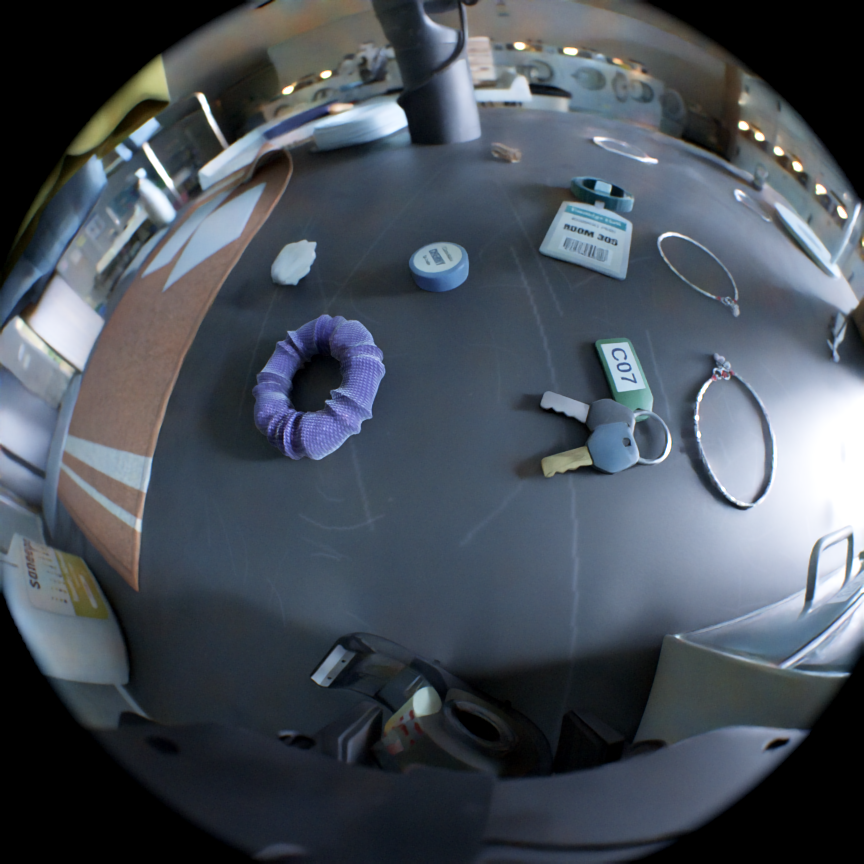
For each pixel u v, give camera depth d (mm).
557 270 196
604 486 144
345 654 91
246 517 164
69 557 134
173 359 230
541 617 127
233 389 201
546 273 196
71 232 107
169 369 227
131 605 148
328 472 167
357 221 254
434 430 167
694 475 136
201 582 152
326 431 153
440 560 143
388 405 176
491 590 135
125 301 368
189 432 196
